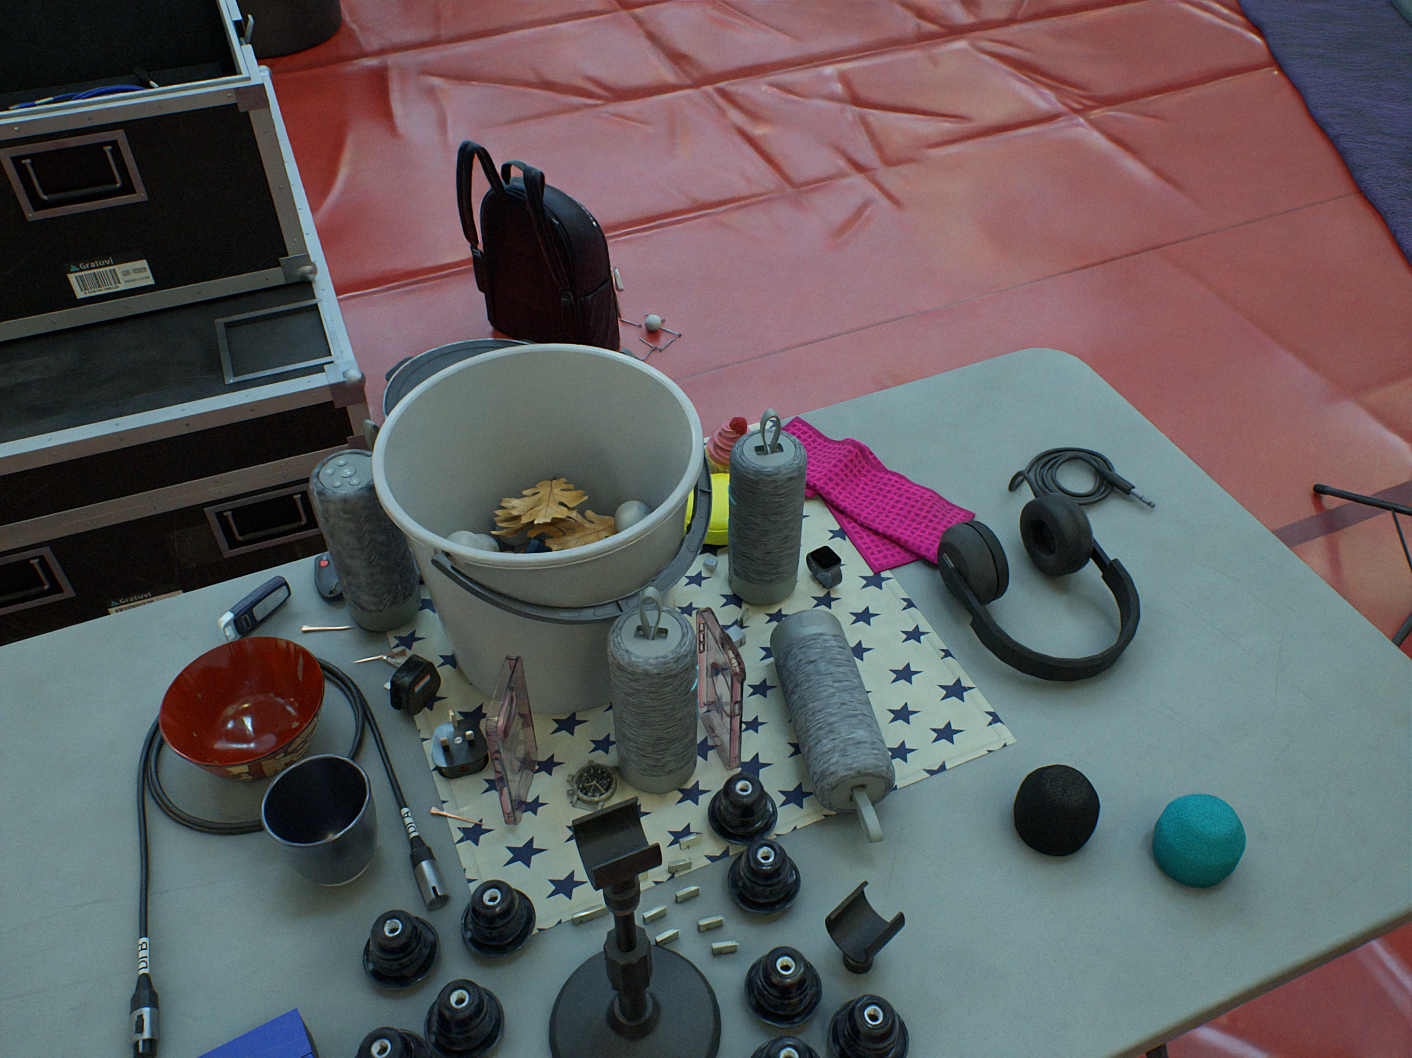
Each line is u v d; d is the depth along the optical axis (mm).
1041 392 1449
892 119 3517
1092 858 1010
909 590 1224
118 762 1085
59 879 1004
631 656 932
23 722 1117
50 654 1174
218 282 1881
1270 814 1039
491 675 1082
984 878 997
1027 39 3898
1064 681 1141
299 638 1185
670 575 1022
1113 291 2887
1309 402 2586
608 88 3674
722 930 967
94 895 993
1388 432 2514
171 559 1866
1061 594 1219
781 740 1095
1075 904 981
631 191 3237
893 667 1153
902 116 3530
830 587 1212
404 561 1143
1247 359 2694
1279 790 1055
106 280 1814
